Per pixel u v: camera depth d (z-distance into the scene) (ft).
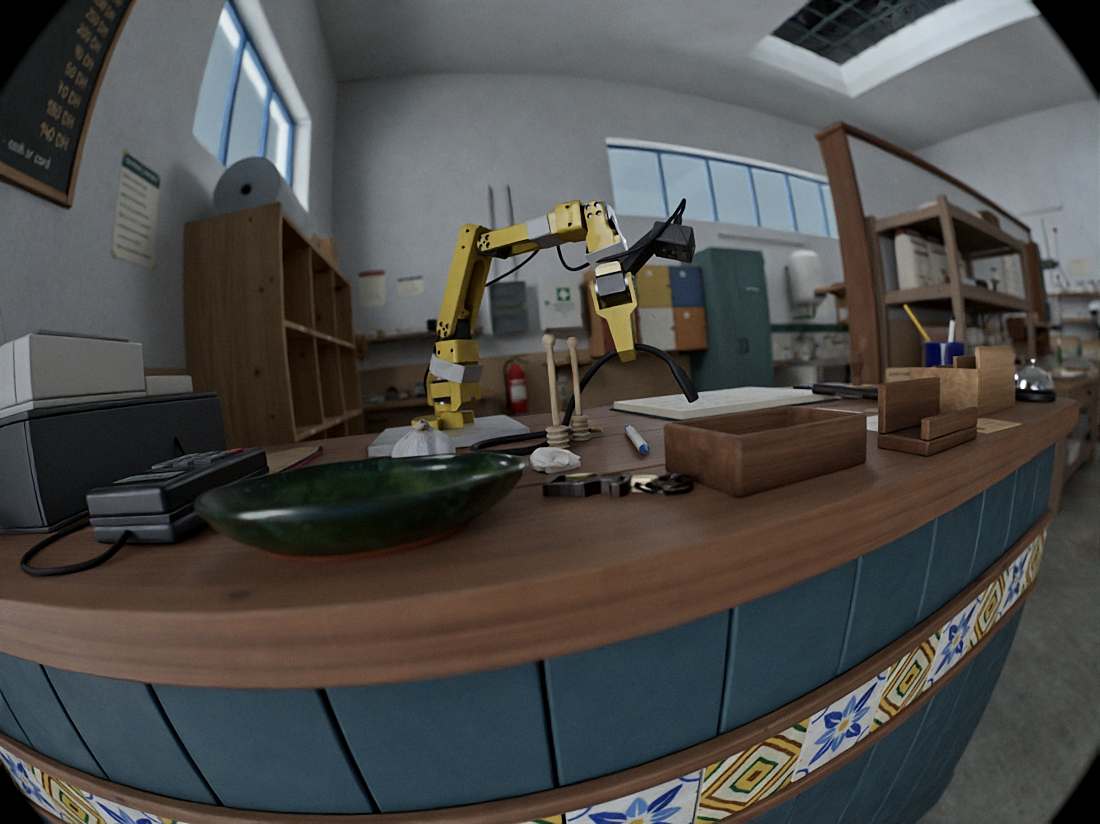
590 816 0.751
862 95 10.741
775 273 13.915
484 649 0.540
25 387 0.674
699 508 0.746
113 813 0.468
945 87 8.475
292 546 0.579
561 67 11.023
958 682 1.223
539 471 1.124
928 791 1.498
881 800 1.232
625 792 0.734
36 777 0.373
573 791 0.725
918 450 0.845
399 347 11.410
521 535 0.709
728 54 9.974
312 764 0.622
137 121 2.243
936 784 1.514
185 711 0.554
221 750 0.575
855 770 1.064
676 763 0.766
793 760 0.898
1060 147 6.504
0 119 0.644
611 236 1.413
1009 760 1.516
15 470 0.642
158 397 1.374
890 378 2.252
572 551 0.627
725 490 0.799
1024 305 4.754
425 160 10.965
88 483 0.905
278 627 0.474
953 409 1.295
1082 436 6.005
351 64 9.300
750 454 0.760
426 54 9.616
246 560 0.632
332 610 0.490
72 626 0.384
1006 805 1.144
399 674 0.517
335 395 6.438
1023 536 1.211
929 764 1.344
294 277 4.967
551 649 0.562
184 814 0.512
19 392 0.667
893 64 8.765
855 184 5.108
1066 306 8.621
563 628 0.563
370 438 2.177
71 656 0.382
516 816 0.682
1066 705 1.526
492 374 12.065
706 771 0.812
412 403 9.758
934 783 1.488
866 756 1.066
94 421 0.964
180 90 2.784
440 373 1.773
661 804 0.796
